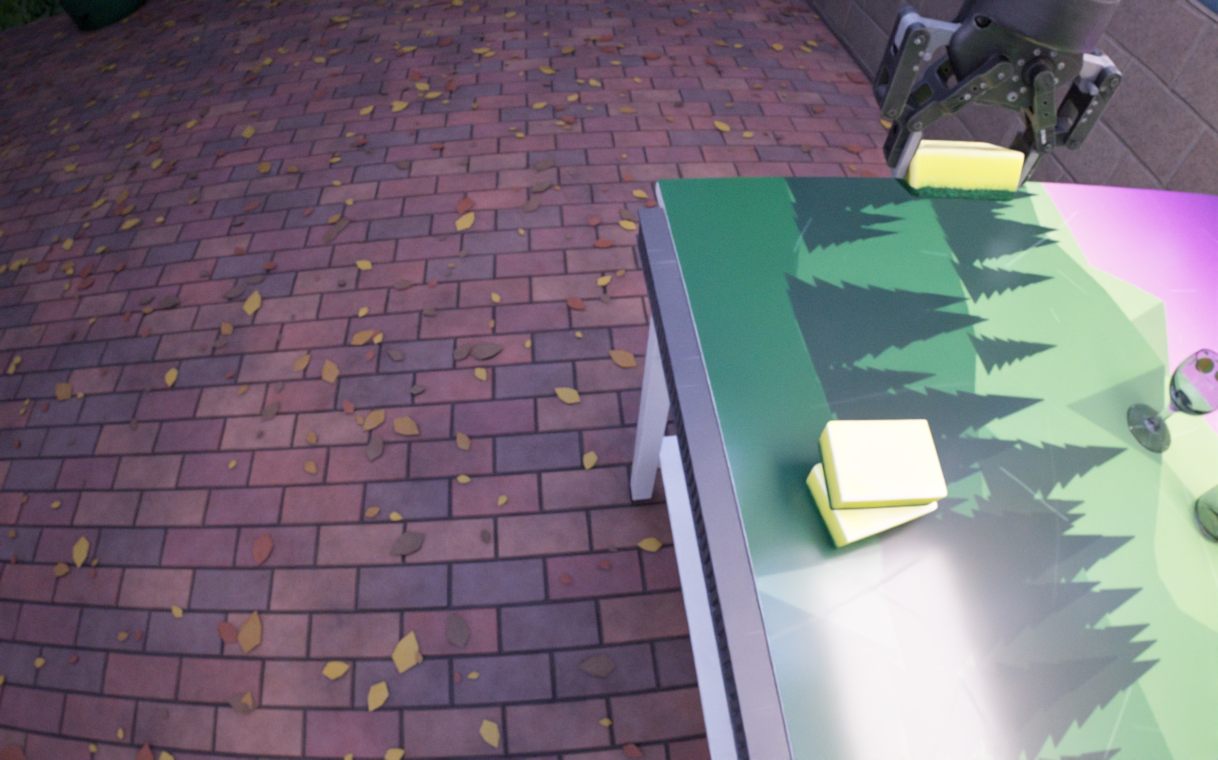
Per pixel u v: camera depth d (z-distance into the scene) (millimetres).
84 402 1496
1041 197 793
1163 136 1220
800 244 695
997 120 1860
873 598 462
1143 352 629
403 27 2815
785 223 715
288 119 2318
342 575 1283
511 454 1486
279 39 2781
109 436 1435
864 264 682
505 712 1144
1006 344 623
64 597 1168
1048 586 465
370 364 1619
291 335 1665
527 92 2436
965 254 705
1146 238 763
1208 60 1043
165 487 1368
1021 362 610
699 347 608
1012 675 421
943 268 687
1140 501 513
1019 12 243
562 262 1865
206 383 1555
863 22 2637
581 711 1149
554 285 1808
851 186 767
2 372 1528
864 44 2667
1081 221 769
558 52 2655
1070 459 540
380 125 2282
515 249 1891
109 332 1643
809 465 531
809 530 496
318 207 1988
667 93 2468
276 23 2904
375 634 1214
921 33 276
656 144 2245
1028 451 545
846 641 441
